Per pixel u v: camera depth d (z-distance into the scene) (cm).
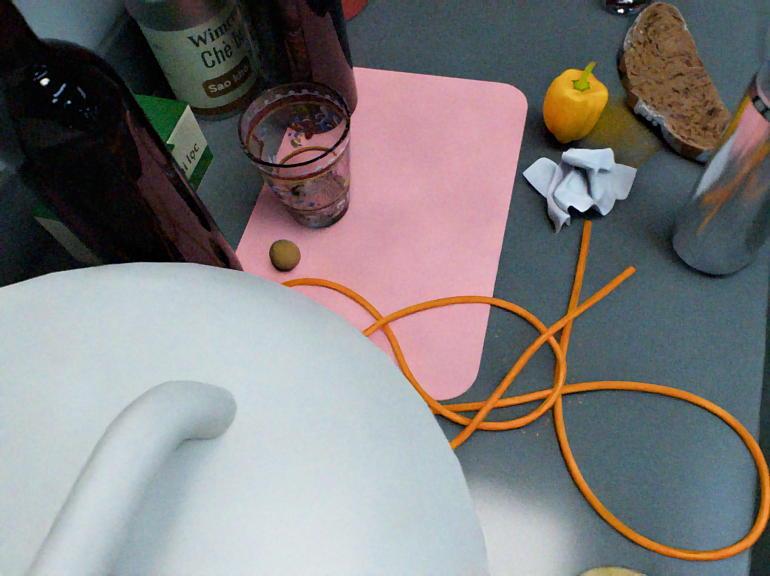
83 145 30.6
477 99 55.7
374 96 56.9
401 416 20.3
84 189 32.5
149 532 16.9
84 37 51.4
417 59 59.1
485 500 39.7
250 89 56.8
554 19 60.2
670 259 46.8
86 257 49.8
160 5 46.5
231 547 16.7
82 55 30.8
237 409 18.7
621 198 49.3
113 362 19.8
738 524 37.8
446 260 48.1
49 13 47.6
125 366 19.7
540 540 38.3
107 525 13.9
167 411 15.5
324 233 50.2
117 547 14.2
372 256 48.8
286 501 17.3
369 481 17.7
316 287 47.8
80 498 14.0
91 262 50.5
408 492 18.1
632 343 43.9
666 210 48.9
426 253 48.5
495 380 43.4
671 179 50.2
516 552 38.1
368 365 21.4
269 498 17.4
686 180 50.1
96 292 21.4
